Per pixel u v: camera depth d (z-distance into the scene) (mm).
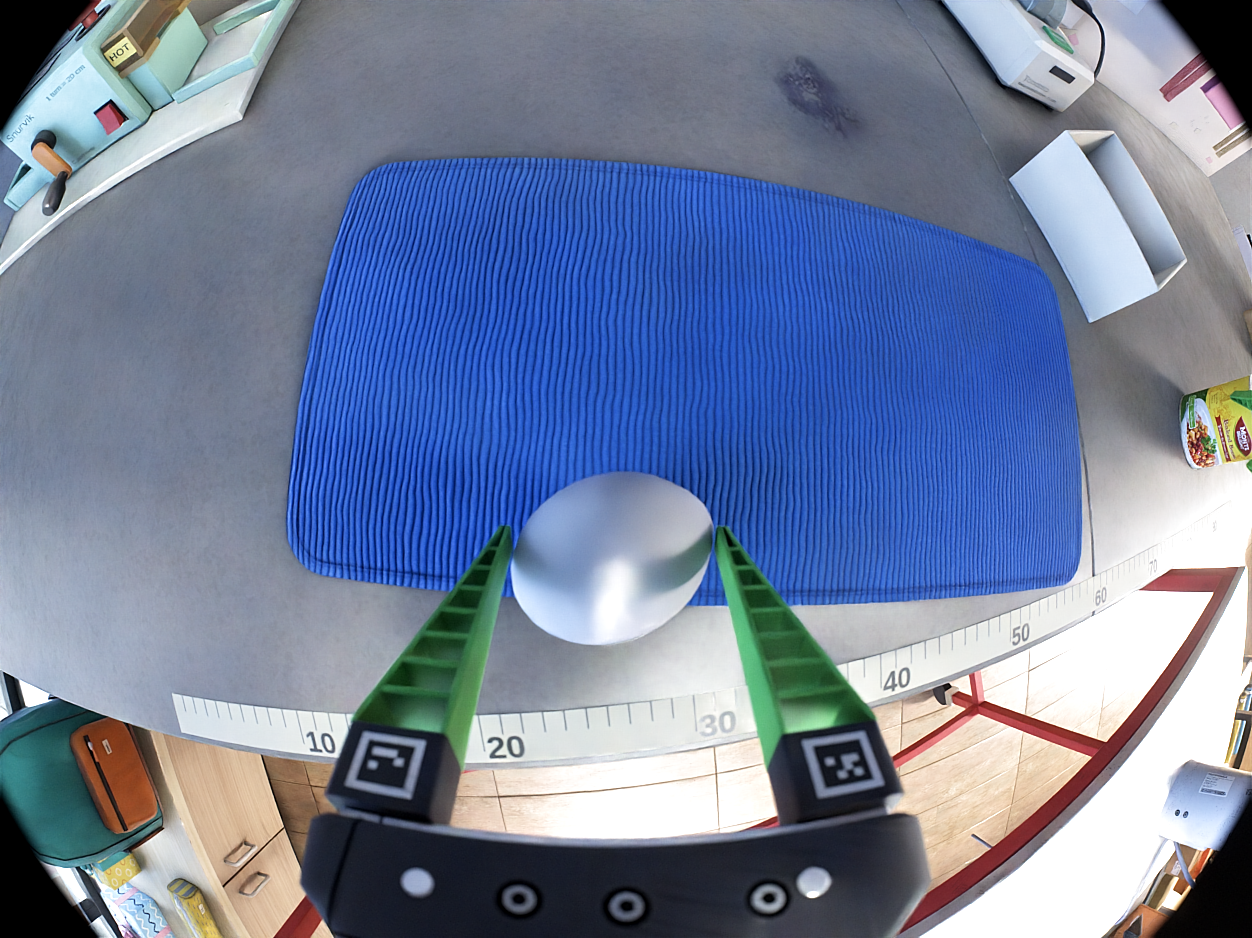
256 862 703
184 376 224
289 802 967
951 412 255
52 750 310
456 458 230
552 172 252
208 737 200
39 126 130
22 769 222
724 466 240
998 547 248
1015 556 248
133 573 207
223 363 228
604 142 260
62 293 218
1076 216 247
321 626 217
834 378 250
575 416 237
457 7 271
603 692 225
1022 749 1140
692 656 231
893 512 244
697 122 267
